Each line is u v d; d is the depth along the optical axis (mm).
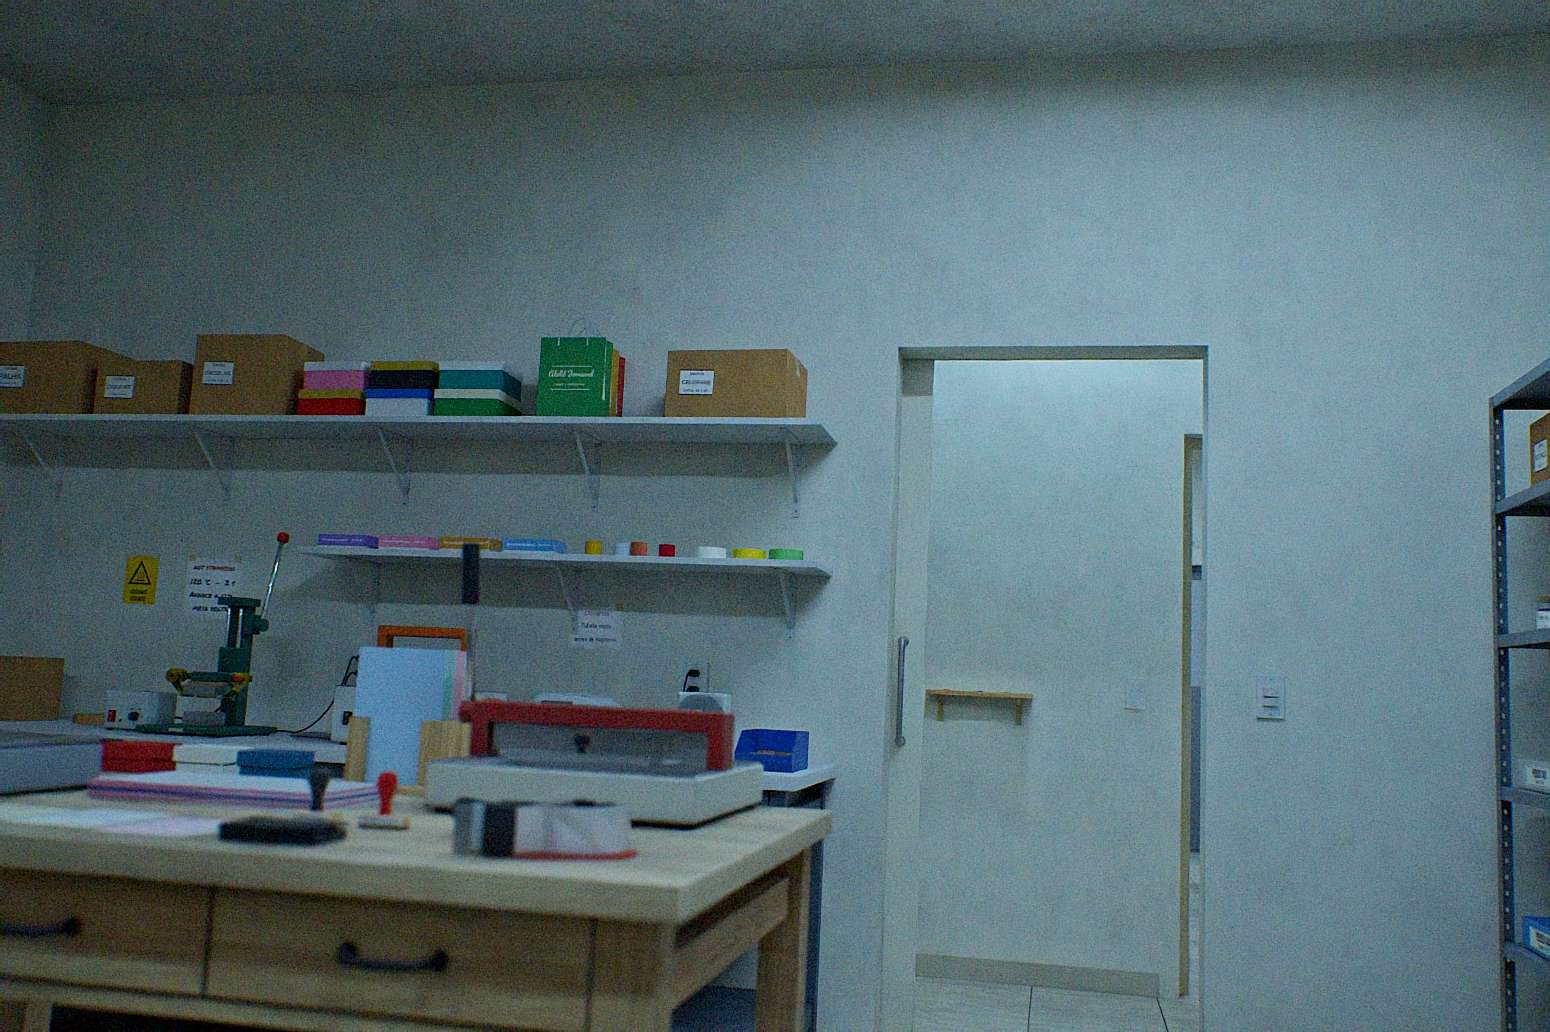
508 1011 1331
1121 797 5074
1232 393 3872
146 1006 1413
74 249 4720
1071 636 5188
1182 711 5147
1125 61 4062
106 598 4513
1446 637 3674
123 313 4646
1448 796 3621
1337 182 3891
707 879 1372
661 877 1326
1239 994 3659
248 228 4592
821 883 3883
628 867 1386
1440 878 3599
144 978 1413
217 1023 4011
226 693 3990
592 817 1448
